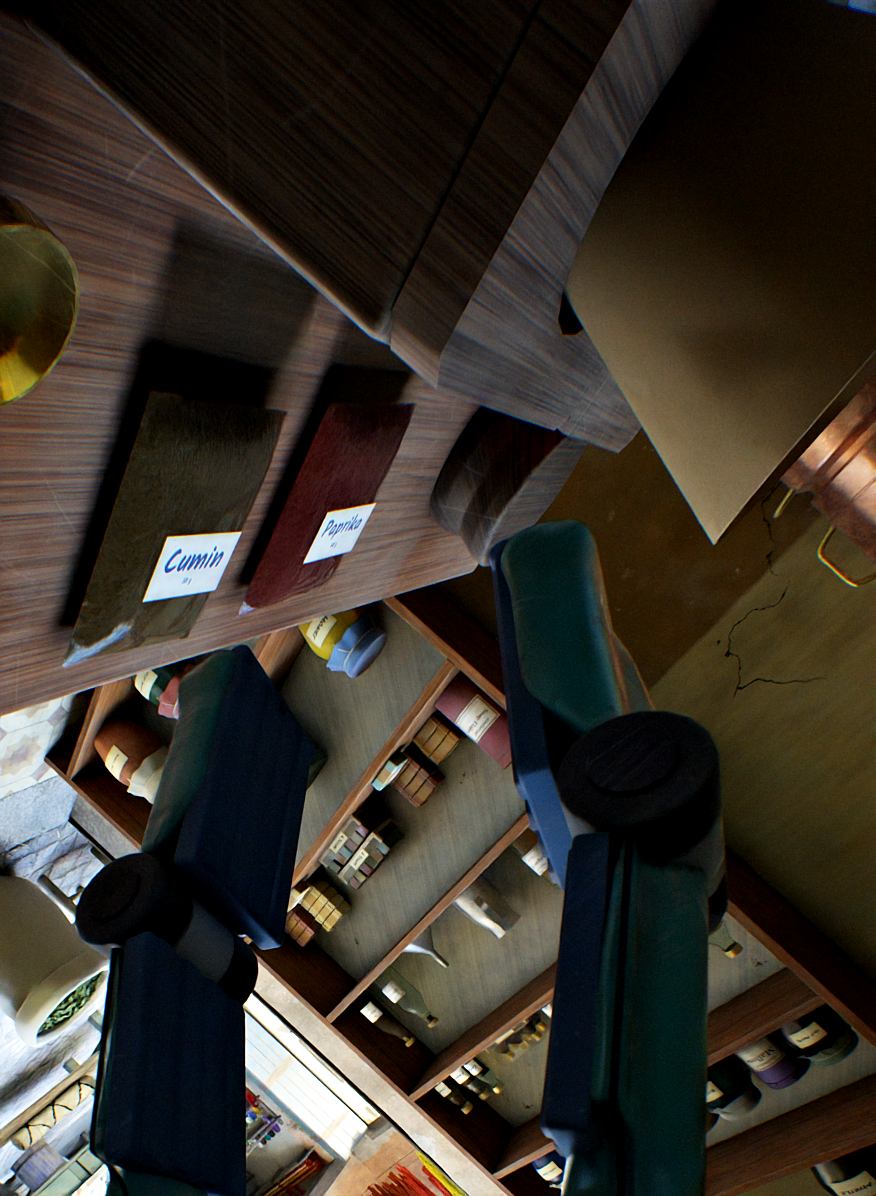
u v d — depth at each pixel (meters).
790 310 0.127
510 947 1.824
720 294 0.134
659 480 1.243
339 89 0.125
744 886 1.395
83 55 0.140
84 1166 4.201
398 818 1.804
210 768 0.107
